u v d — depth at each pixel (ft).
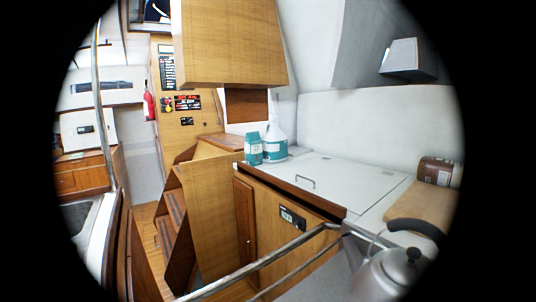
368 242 1.418
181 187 5.890
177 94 5.537
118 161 6.769
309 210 2.032
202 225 3.564
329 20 2.923
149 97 5.342
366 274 0.838
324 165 3.220
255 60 2.912
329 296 1.084
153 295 2.181
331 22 2.917
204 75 2.507
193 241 3.512
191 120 5.904
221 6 2.441
